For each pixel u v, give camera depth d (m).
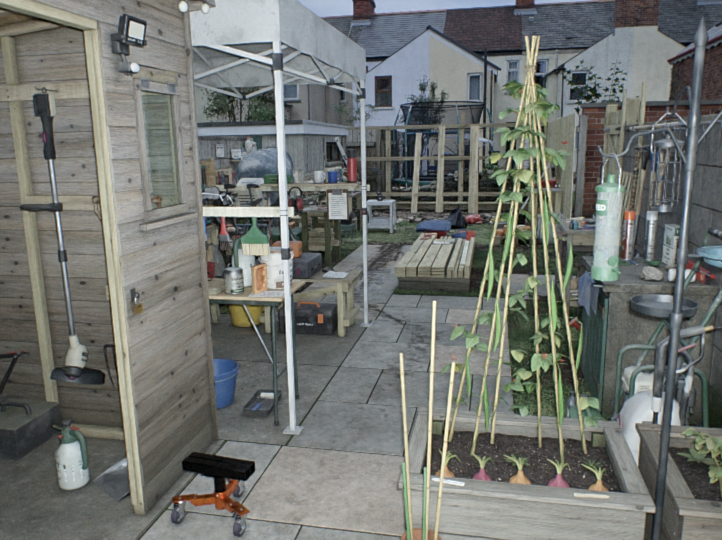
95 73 2.183
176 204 2.726
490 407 3.521
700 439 1.900
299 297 5.304
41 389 3.290
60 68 2.891
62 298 3.146
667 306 1.848
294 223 8.101
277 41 2.865
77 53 2.858
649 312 1.768
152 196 2.779
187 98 2.779
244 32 2.882
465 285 6.218
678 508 1.726
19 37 2.903
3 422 2.871
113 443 3.154
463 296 6.079
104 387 3.202
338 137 13.213
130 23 2.172
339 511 2.547
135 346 2.427
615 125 6.061
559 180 10.205
